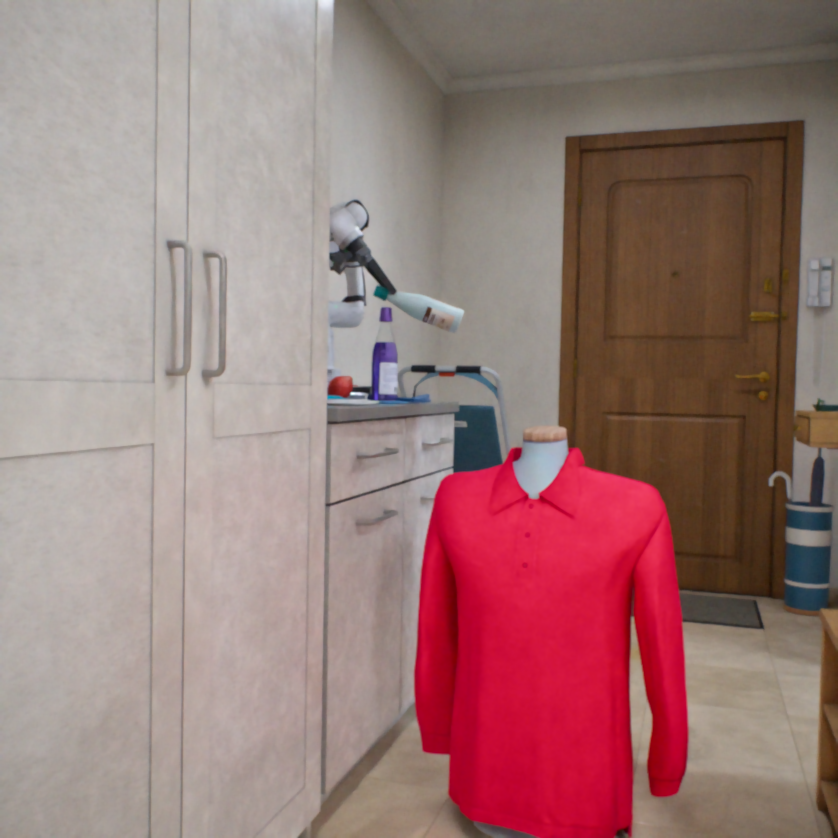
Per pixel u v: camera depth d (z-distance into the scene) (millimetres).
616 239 4148
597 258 4176
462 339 4394
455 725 1859
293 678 1639
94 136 1060
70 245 1026
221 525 1373
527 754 1727
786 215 3900
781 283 3924
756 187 3948
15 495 954
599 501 1724
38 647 994
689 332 4056
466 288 4381
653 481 4124
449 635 1930
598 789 1705
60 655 1029
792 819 1911
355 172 3293
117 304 1112
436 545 1872
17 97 940
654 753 1742
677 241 4062
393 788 2022
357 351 3365
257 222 1456
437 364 4405
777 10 3487
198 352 1291
